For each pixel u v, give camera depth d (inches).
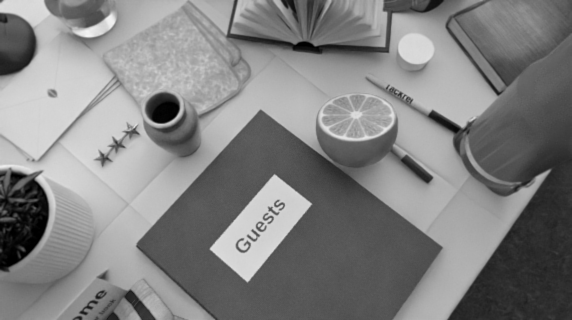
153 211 21.51
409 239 20.17
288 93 23.54
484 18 23.53
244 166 21.43
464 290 20.13
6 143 22.80
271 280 19.65
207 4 25.51
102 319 19.67
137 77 23.56
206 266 19.89
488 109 17.41
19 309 20.09
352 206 20.71
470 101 23.24
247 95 23.53
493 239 20.85
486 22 23.45
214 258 20.00
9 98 23.40
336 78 23.80
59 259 18.75
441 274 20.35
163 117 21.63
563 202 51.00
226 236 20.31
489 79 23.47
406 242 20.12
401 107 23.18
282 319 19.10
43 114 23.06
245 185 21.12
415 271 19.69
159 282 20.40
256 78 23.86
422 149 22.39
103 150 22.60
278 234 20.31
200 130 21.28
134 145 22.67
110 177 22.11
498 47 22.92
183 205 20.83
